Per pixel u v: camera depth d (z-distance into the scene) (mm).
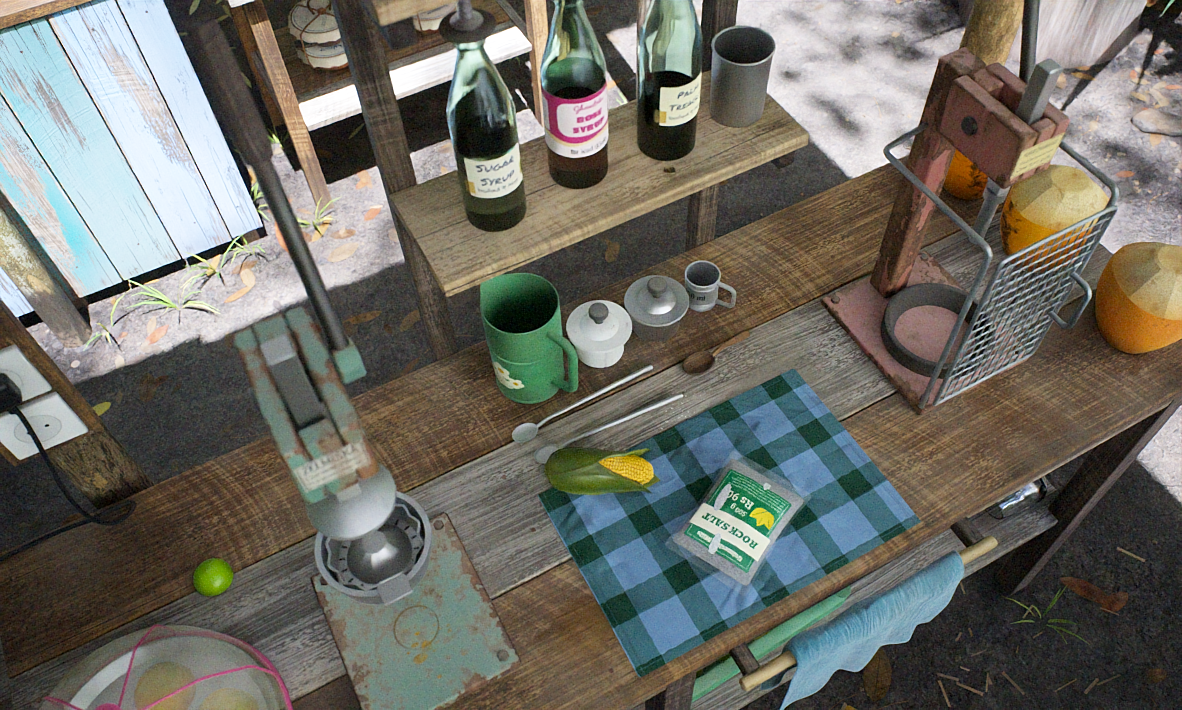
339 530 901
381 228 2780
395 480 1341
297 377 749
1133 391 1377
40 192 2325
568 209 1148
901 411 1373
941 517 1277
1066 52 3033
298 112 2543
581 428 1378
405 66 2729
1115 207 1140
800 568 1242
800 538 1266
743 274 1530
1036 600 2071
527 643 1201
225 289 2670
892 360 1407
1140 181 2768
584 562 1258
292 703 1170
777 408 1383
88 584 1270
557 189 1168
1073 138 2880
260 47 2359
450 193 1171
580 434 1372
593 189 1165
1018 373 1402
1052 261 1173
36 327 2615
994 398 1379
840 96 3029
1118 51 3075
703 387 1410
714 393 1403
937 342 1423
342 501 904
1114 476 1668
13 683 1197
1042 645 2015
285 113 2526
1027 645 2016
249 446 1383
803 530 1272
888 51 3147
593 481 1274
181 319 2614
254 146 743
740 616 1209
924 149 1245
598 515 1297
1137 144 2855
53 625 1239
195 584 1249
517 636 1206
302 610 1237
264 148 749
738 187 2818
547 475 1296
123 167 2382
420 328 2564
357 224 2793
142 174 2421
